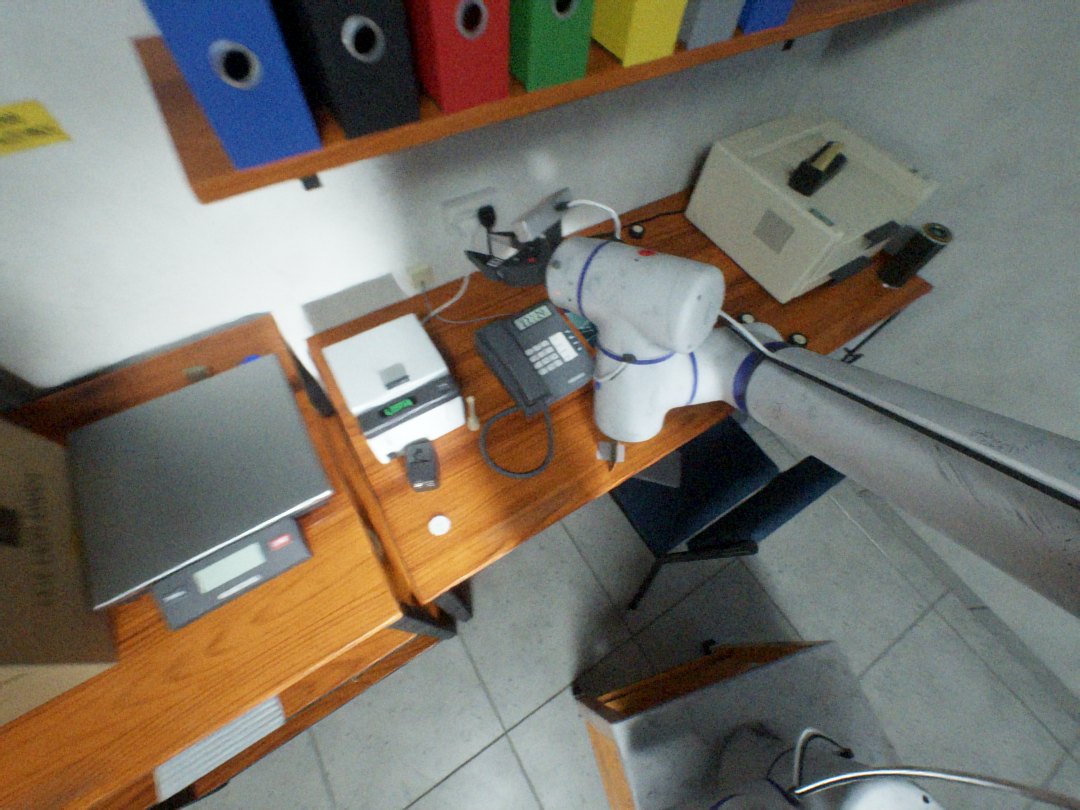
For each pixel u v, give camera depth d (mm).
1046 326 1008
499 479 820
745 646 1123
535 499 805
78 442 651
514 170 911
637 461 853
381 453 777
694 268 463
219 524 606
